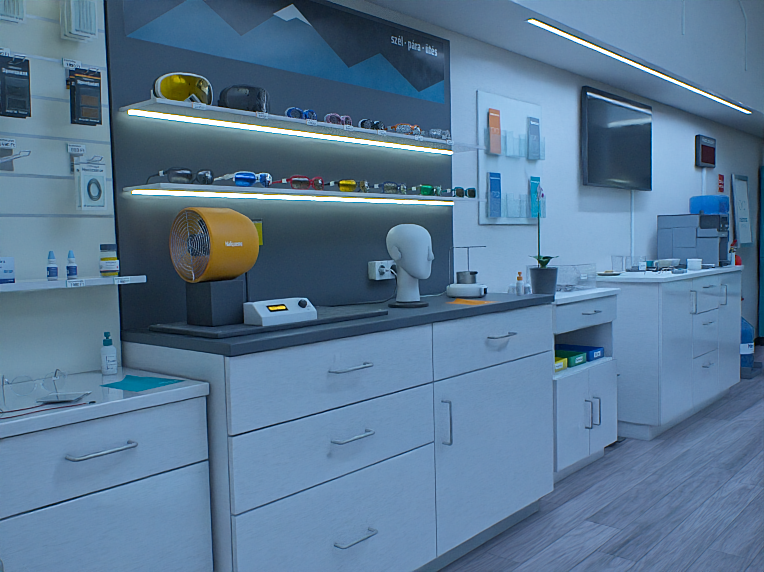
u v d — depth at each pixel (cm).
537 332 282.2
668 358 395.0
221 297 193.1
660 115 508.0
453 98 321.3
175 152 213.3
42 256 184.9
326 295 261.9
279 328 193.0
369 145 277.2
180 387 169.9
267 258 240.7
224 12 225.1
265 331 189.5
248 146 233.5
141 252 205.8
